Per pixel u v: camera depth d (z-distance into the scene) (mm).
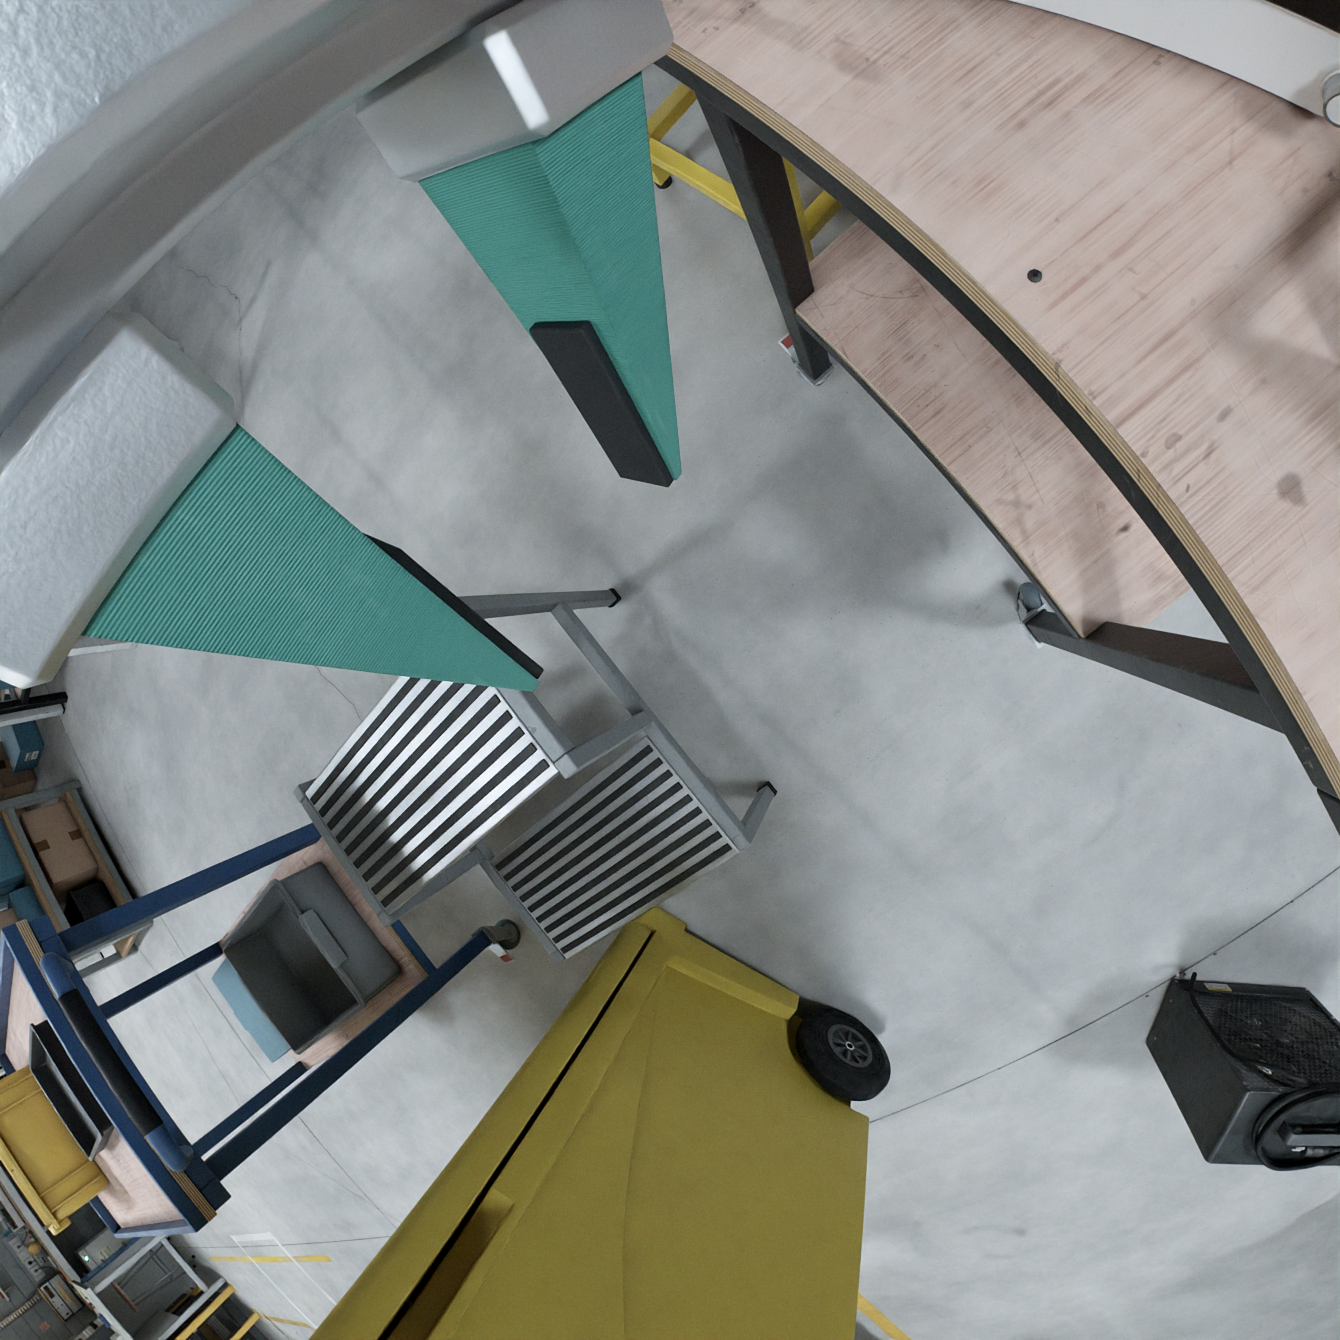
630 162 60
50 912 1726
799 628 1032
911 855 1026
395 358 1218
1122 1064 940
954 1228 1104
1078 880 934
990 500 590
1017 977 990
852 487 966
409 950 1076
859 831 1050
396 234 1173
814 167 234
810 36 198
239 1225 2556
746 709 1084
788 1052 991
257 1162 2190
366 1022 1153
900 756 1008
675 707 1128
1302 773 779
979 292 202
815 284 609
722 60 211
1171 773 859
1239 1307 882
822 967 1112
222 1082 2114
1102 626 564
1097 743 896
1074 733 907
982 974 1012
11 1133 630
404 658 65
